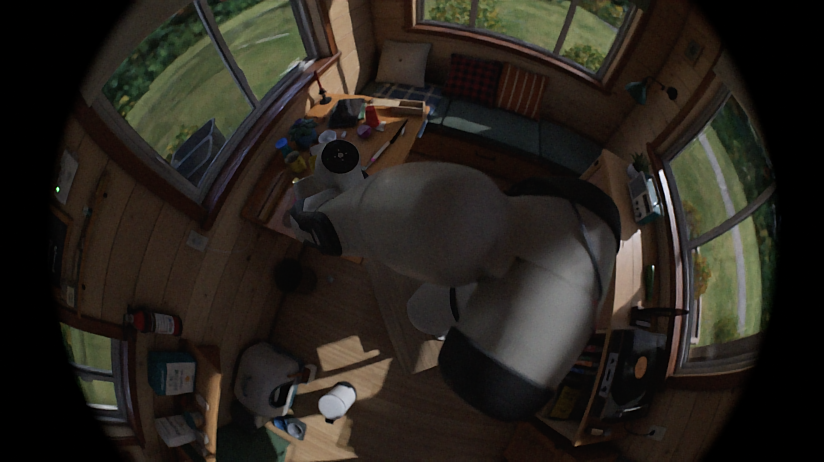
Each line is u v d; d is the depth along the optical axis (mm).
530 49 1206
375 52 1602
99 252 200
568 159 1405
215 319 881
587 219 134
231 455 617
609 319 719
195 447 398
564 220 138
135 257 387
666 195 758
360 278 1594
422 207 137
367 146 1072
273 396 1214
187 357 593
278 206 964
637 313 659
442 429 1202
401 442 1166
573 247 128
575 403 838
